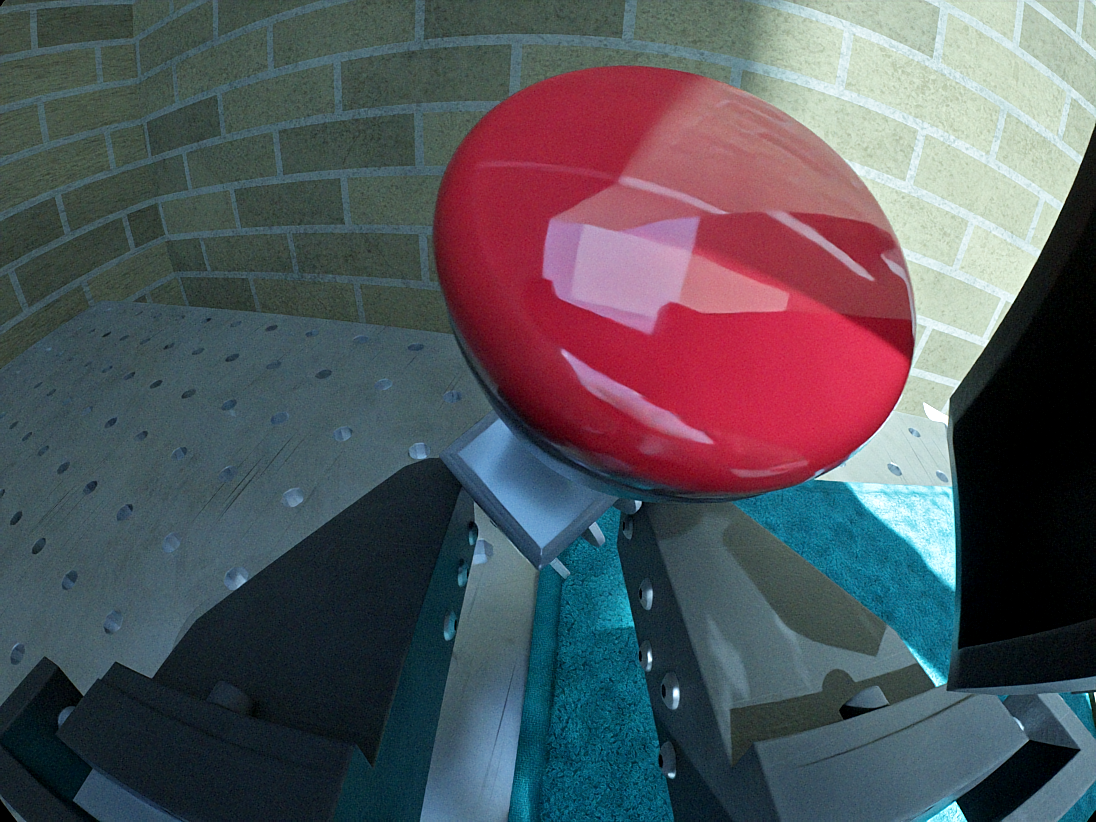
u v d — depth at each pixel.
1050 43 0.151
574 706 0.119
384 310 0.559
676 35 0.305
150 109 0.393
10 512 0.124
